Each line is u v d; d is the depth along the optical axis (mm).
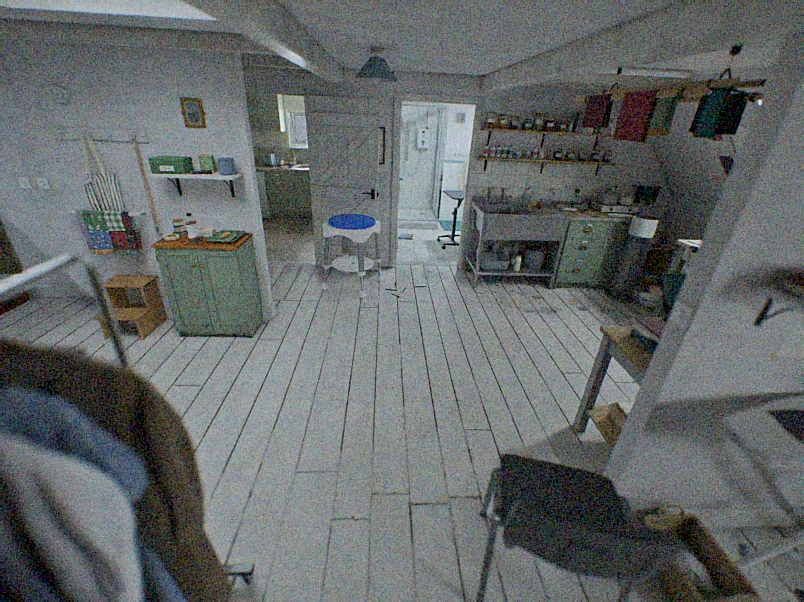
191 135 2813
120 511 661
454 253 5478
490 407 2605
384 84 3945
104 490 643
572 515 1080
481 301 4097
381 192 4452
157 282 3336
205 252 2859
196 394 2589
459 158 6884
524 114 4141
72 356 726
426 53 2683
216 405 2503
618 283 4231
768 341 1388
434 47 2427
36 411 629
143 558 854
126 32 2251
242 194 3026
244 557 1670
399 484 2033
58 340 3087
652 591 1622
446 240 6030
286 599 1534
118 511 659
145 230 3121
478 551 1738
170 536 945
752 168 1124
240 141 2848
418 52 2657
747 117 2954
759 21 1018
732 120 1948
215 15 1157
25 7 1893
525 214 4067
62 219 3048
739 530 1890
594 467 2192
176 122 2769
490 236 4122
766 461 1216
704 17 1195
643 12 1448
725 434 1608
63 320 3365
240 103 2733
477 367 3014
